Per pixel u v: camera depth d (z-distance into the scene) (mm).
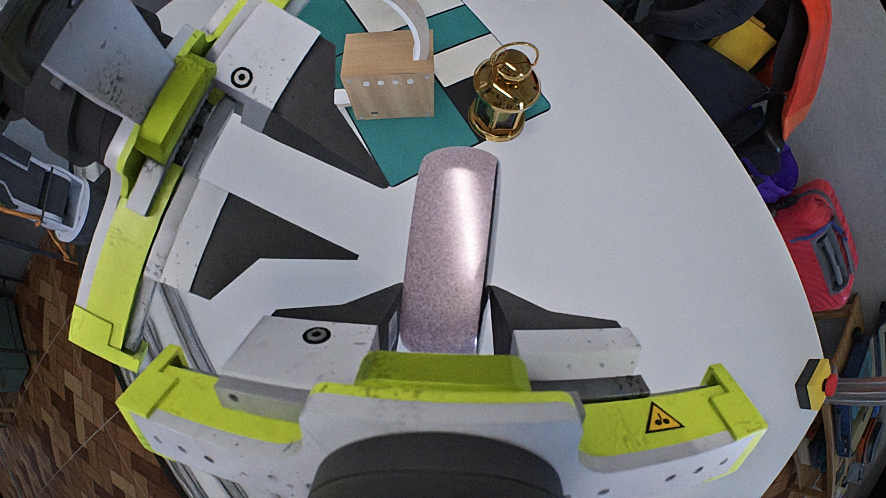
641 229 420
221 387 74
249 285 403
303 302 400
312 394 63
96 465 992
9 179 173
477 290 141
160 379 81
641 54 482
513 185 430
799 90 450
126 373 356
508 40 478
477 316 141
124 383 371
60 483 904
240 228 112
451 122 444
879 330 533
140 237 99
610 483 64
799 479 842
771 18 429
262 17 106
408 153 435
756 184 872
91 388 1087
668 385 379
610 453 68
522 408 60
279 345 90
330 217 421
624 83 467
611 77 468
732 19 463
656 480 65
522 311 120
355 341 94
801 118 540
